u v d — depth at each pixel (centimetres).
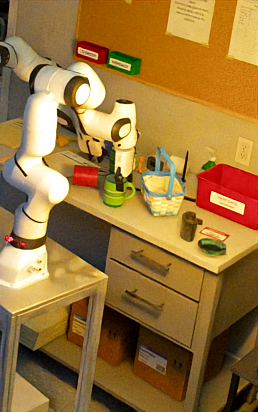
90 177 333.3
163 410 328.2
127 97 383.1
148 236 305.5
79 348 359.3
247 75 341.5
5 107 431.2
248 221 320.6
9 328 260.7
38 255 278.7
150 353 339.9
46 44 408.2
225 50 345.8
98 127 302.1
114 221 314.4
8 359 264.0
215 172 342.2
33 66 311.5
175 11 357.5
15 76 424.8
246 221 321.2
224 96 349.8
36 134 265.0
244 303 332.0
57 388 353.6
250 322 362.4
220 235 311.2
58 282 279.7
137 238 312.8
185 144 367.8
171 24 359.8
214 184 324.9
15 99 427.5
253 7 334.5
